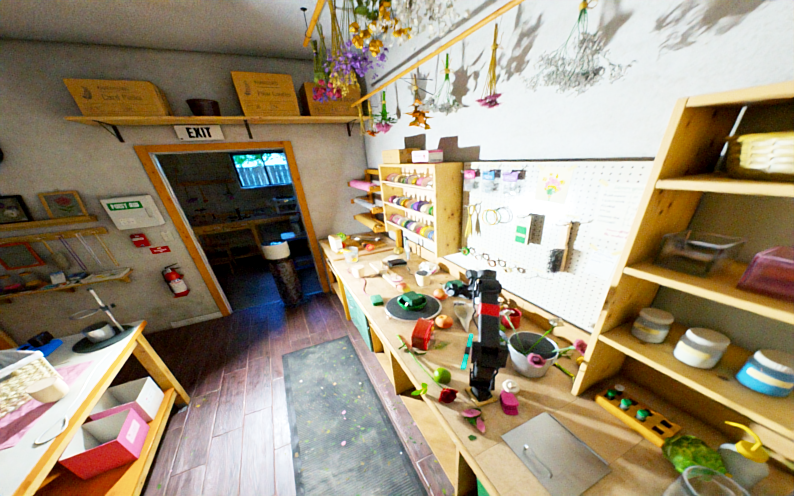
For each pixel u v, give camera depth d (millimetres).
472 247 1551
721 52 597
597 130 854
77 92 1635
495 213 1235
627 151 800
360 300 1607
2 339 2140
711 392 578
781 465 681
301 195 2656
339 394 1821
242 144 2292
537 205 1087
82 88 1635
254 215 4448
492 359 697
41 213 1984
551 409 872
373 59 2039
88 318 2373
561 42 874
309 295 3190
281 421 1659
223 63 2047
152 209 2149
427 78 1533
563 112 930
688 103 487
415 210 1777
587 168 879
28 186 1902
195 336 2542
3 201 1874
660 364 655
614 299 713
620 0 720
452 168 1417
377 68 2024
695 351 625
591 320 1020
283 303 3008
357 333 2449
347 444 1500
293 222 3576
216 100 2119
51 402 1030
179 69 1966
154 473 1415
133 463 1279
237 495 1301
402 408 1698
